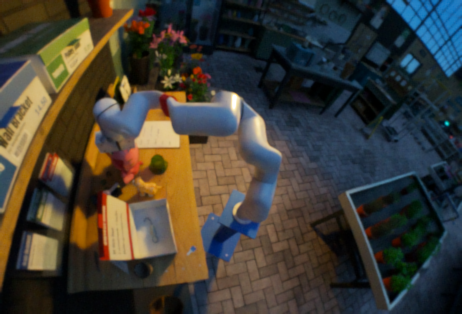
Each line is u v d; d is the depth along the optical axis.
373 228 1.109
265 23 3.482
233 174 2.028
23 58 0.167
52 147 0.453
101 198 0.477
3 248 0.114
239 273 1.461
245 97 2.931
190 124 0.396
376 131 3.907
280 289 1.444
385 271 1.015
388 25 3.698
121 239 0.523
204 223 1.632
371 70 4.706
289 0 3.119
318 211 2.043
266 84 2.960
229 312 1.242
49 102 0.225
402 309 1.478
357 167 2.756
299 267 1.604
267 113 2.832
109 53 0.910
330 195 2.233
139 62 1.207
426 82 6.325
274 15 3.441
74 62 0.284
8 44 0.170
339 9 3.344
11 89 0.136
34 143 0.185
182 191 0.835
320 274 1.600
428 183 2.737
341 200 1.295
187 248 0.698
